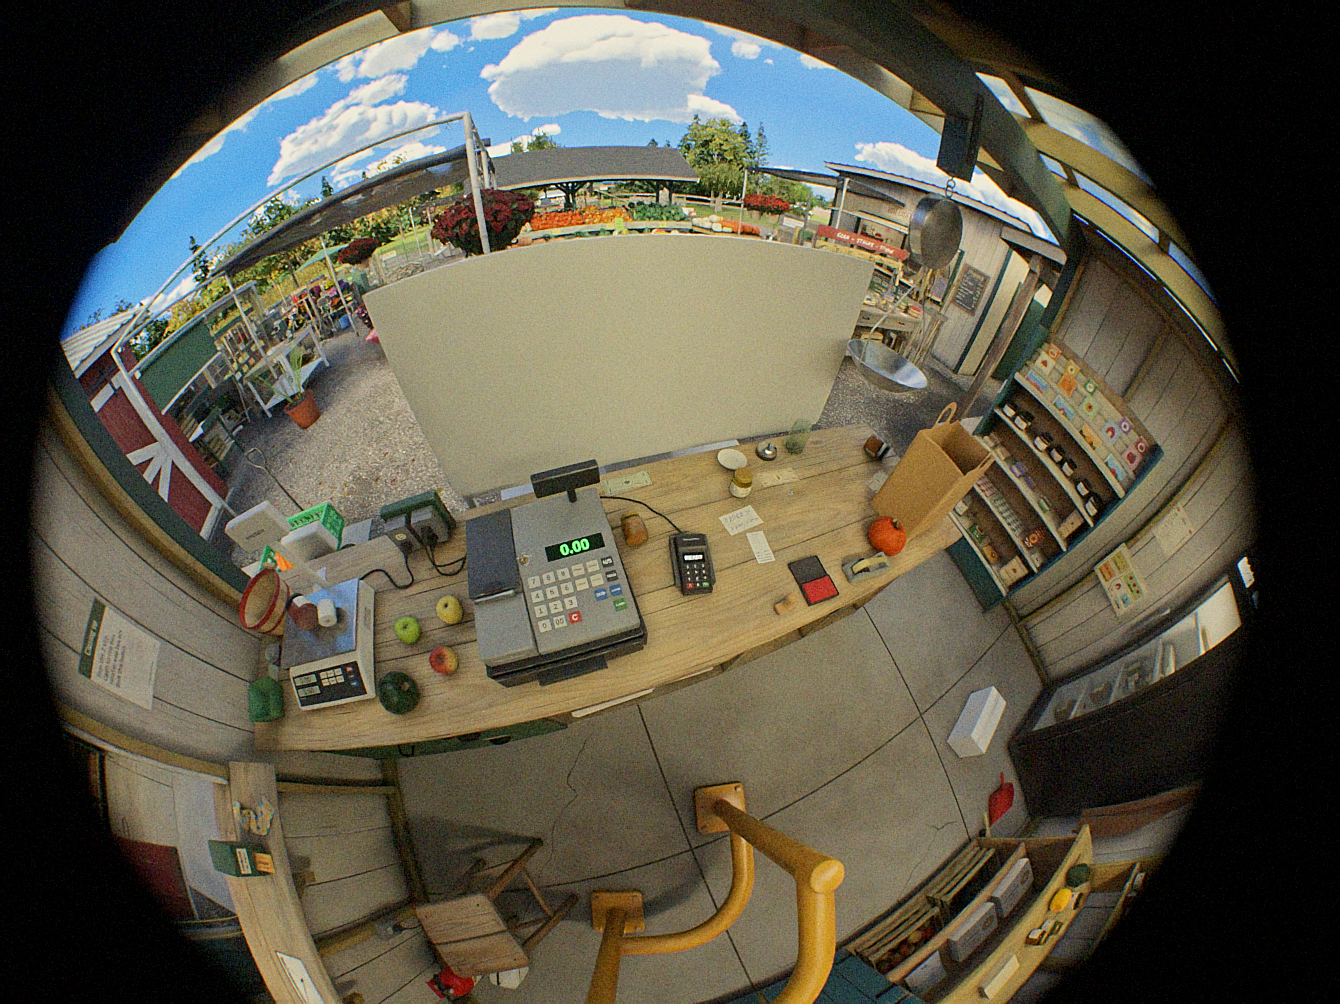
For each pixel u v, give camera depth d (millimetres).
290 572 909
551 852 1125
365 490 2383
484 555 765
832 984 457
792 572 955
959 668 1564
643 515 1076
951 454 967
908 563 976
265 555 1374
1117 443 680
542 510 843
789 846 548
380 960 386
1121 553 773
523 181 4894
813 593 907
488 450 1112
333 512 1656
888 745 1366
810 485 1167
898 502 1005
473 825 1161
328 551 1088
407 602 882
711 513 1084
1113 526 850
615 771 1375
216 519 2191
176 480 1512
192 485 1777
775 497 1129
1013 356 3983
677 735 1479
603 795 1306
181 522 454
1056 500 1240
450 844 1081
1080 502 974
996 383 4396
